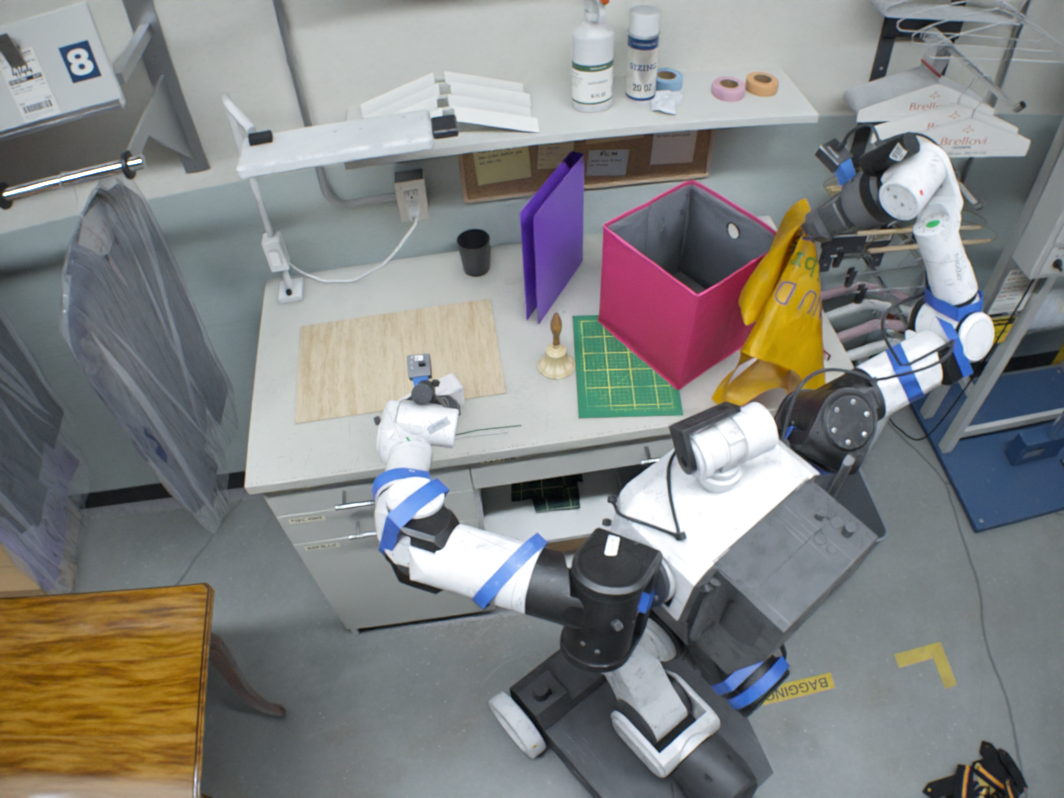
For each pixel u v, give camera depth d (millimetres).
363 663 2197
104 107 1201
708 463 901
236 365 2131
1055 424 2358
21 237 1643
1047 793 1816
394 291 1841
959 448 2555
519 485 2049
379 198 1743
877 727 2003
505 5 1446
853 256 2169
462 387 1557
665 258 1749
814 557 926
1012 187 2020
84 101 1194
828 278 2230
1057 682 2022
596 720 1912
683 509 976
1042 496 2410
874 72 1659
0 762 1280
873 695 2064
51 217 1622
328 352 1720
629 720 1751
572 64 1445
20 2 1214
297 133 1256
